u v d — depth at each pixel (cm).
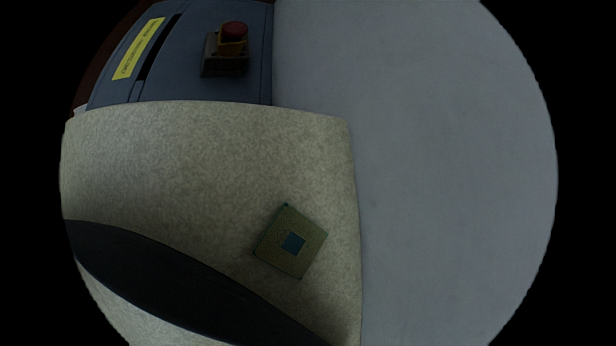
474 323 5.9
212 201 10.9
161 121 9.6
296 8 28.1
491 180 7.7
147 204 8.6
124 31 20.5
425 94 11.5
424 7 8.7
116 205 7.3
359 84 17.0
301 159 14.5
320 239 13.6
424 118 11.8
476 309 6.5
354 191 16.6
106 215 6.6
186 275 5.6
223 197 11.3
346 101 18.7
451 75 9.2
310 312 12.7
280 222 12.4
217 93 27.4
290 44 29.5
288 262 12.2
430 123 11.5
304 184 14.3
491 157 7.6
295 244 12.7
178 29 23.3
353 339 14.2
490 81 6.6
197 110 11.1
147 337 5.2
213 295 5.3
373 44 14.8
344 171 16.4
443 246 10.4
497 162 7.3
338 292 14.2
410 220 13.1
